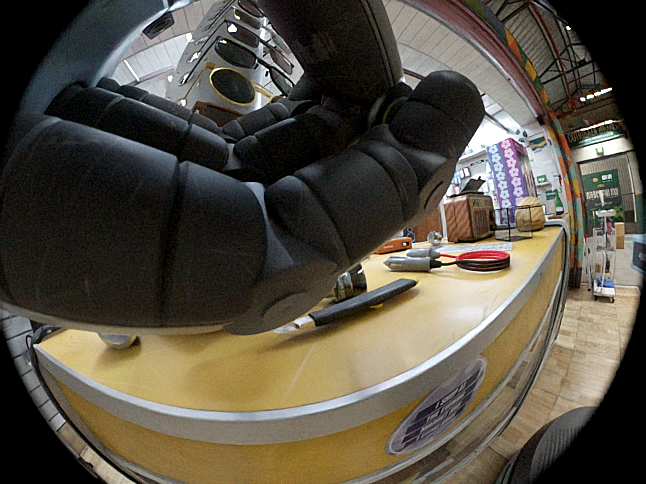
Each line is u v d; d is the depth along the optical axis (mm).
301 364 81
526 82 541
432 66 1154
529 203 289
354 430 58
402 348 80
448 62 777
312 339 107
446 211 427
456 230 401
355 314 137
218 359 83
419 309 121
